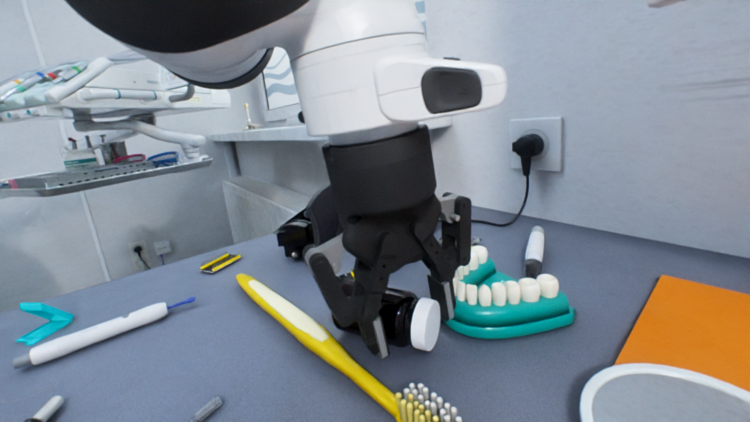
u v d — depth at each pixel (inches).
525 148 19.58
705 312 10.69
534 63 19.74
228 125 82.83
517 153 20.12
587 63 17.52
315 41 6.75
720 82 13.78
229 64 7.49
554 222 20.43
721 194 14.45
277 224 45.72
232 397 9.51
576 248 16.64
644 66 15.65
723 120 13.93
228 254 20.00
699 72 14.21
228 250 21.33
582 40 17.48
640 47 15.63
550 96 19.39
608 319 11.18
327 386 9.56
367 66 6.71
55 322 14.54
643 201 16.79
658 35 15.03
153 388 10.16
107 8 5.11
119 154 37.56
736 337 9.52
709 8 13.59
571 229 19.08
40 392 10.48
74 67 29.49
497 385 9.00
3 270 62.03
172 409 9.30
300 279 16.33
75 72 29.42
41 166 63.51
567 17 17.83
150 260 75.84
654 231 16.68
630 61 16.04
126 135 45.43
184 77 9.70
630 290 12.67
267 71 79.61
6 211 61.39
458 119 25.19
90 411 9.52
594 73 17.36
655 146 15.94
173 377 10.54
